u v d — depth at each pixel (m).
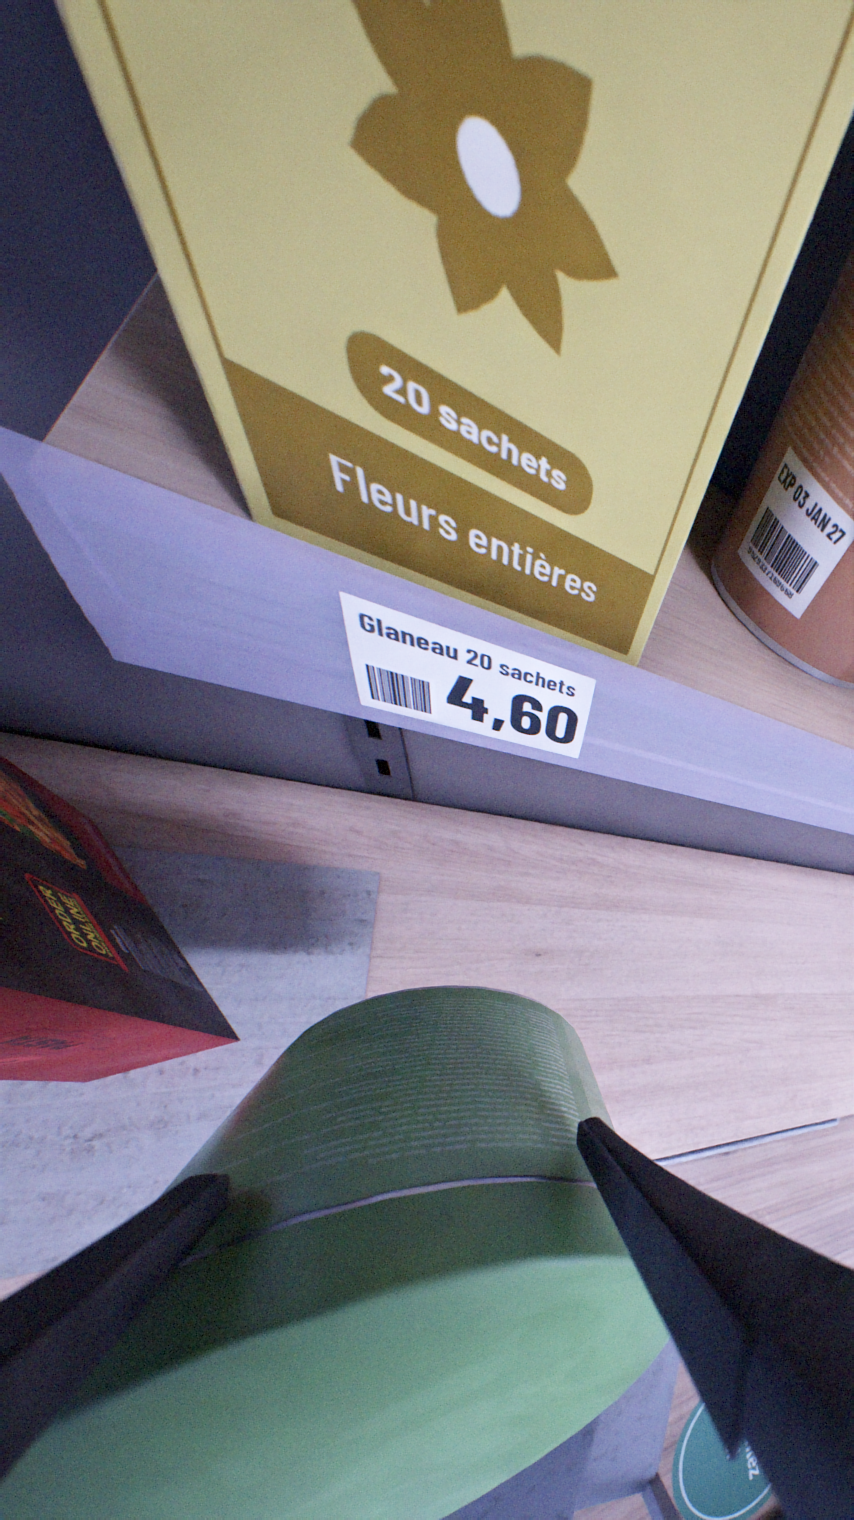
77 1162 0.241
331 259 0.062
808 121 0.057
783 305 0.164
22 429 0.172
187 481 0.086
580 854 0.468
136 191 0.057
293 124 0.054
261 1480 0.058
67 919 0.197
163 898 0.296
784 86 0.054
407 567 0.099
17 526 0.199
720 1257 0.050
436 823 0.405
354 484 0.085
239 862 0.323
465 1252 0.061
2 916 0.161
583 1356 0.080
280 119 0.053
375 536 0.093
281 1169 0.073
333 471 0.083
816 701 0.179
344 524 0.091
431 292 0.066
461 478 0.086
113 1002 0.190
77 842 0.253
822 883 0.651
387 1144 0.078
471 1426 0.074
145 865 0.298
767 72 0.054
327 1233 0.061
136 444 0.084
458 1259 0.060
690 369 0.076
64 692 0.275
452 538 0.095
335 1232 0.061
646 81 0.053
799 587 0.155
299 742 0.332
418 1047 0.110
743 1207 1.278
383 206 0.059
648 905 0.486
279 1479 0.060
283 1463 0.059
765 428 0.195
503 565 0.101
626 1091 0.400
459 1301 0.060
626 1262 0.074
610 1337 0.082
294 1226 0.062
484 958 0.383
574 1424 0.090
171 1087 0.267
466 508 0.091
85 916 0.212
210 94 0.052
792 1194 1.369
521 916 0.412
